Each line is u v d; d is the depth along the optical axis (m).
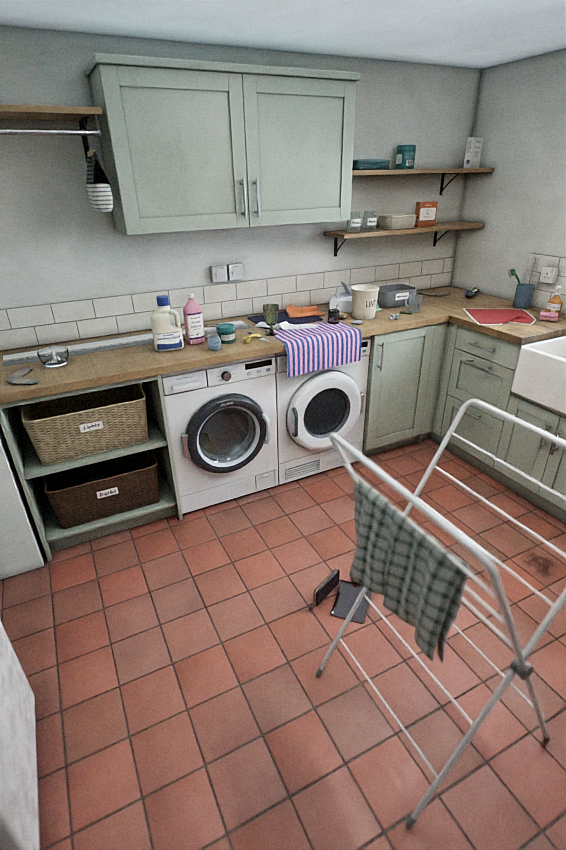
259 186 2.287
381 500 1.201
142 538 2.451
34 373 2.075
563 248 2.689
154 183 2.088
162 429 2.376
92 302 2.454
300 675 1.763
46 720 1.635
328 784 1.447
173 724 1.615
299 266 2.895
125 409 2.200
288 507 2.655
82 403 2.472
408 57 2.544
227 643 1.891
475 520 2.524
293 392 2.578
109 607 2.060
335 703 1.668
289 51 2.364
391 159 2.868
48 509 2.489
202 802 1.412
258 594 2.108
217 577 2.202
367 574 1.329
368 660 1.812
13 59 1.936
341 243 2.957
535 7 1.801
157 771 1.488
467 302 3.038
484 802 1.397
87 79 2.068
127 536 2.466
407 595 1.188
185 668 1.798
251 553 2.337
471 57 2.576
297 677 1.759
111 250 2.395
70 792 1.442
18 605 2.080
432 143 2.945
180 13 1.780
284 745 1.548
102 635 1.935
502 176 2.923
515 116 2.762
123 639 1.919
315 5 1.727
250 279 2.790
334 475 2.926
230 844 1.323
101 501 2.358
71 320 2.441
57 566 2.285
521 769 1.472
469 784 1.439
